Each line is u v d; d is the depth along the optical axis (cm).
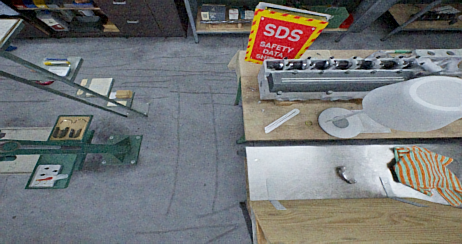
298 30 53.9
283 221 39.5
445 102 31.8
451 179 57.9
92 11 203.2
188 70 184.5
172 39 206.1
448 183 57.4
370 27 218.4
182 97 168.9
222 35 209.8
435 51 68.7
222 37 208.2
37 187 80.8
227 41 205.1
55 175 78.0
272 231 34.7
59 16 187.8
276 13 50.4
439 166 59.2
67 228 119.4
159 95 169.8
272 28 56.4
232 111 162.2
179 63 188.9
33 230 118.8
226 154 143.6
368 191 58.0
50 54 193.7
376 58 57.7
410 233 33.1
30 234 117.7
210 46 201.1
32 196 128.4
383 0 168.0
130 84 175.6
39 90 171.5
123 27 185.2
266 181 59.0
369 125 65.8
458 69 71.1
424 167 57.7
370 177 60.0
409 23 187.4
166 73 182.4
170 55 194.2
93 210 124.5
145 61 189.9
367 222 38.3
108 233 118.3
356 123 64.4
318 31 52.0
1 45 55.3
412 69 58.6
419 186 57.0
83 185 132.0
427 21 189.2
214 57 193.3
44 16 177.6
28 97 167.7
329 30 185.6
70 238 116.9
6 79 177.4
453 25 186.4
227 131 153.0
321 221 39.2
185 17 203.0
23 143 67.6
